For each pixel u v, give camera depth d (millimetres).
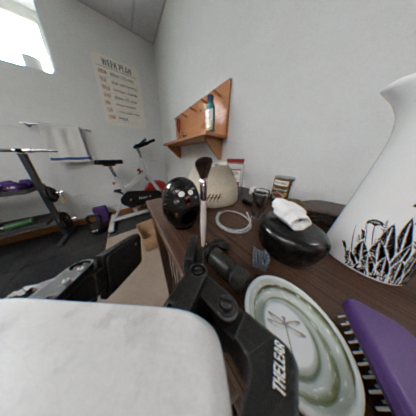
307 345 96
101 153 1351
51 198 999
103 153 1364
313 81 366
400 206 132
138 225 1186
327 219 285
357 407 62
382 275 150
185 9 778
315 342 97
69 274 54
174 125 1341
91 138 1255
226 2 535
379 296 138
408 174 126
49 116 1016
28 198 1067
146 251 1039
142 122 1540
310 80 371
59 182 1183
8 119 877
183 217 231
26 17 888
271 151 527
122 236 1225
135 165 1640
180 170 1474
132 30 1186
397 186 133
